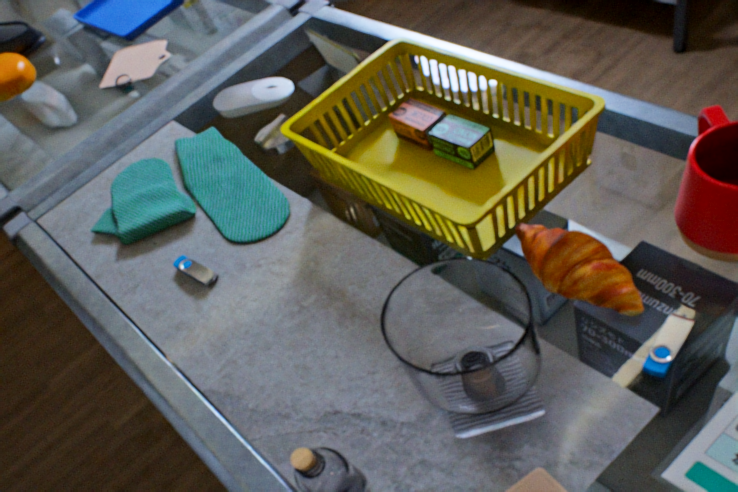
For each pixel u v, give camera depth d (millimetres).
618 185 1743
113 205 815
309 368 596
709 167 541
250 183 776
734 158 533
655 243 1602
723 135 508
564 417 499
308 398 577
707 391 782
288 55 986
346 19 938
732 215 483
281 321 639
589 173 1797
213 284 698
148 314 700
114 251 781
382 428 538
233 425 615
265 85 867
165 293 711
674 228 1612
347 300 630
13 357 2043
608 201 1721
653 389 735
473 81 813
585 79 2027
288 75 1033
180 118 927
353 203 1013
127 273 750
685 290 684
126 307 716
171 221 764
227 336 648
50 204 880
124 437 1729
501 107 681
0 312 2194
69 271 782
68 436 1787
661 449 759
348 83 712
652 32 2065
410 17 2529
